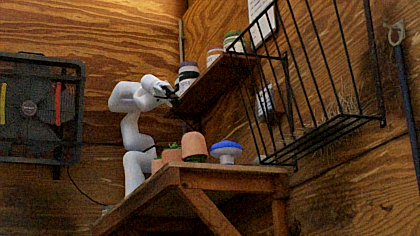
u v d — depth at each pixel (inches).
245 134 112.04
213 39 129.05
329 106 88.47
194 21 139.88
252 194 104.21
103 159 135.76
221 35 125.44
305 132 82.15
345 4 86.89
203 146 95.78
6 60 128.03
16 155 129.49
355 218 80.98
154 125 142.39
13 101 125.95
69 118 128.73
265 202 99.91
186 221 125.39
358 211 80.53
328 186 87.12
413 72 73.17
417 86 72.36
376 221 77.11
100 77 141.31
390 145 75.86
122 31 146.78
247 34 114.58
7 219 125.01
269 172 96.50
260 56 99.12
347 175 83.30
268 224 101.77
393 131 75.56
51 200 129.21
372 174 78.54
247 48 114.11
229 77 114.89
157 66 147.22
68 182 131.57
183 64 127.91
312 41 93.97
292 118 97.29
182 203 113.68
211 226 92.39
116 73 142.99
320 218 88.28
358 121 82.05
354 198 81.51
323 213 87.70
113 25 146.43
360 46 82.96
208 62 114.73
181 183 92.31
